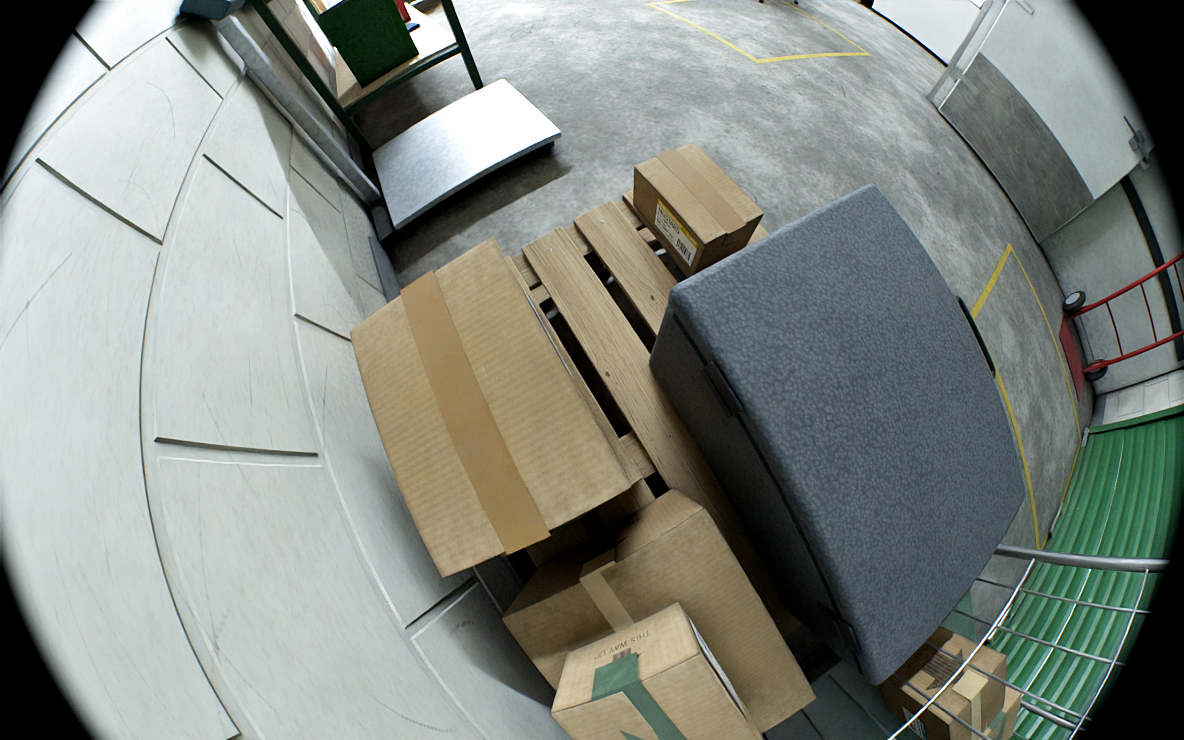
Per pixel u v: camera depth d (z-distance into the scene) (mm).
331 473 338
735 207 572
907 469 279
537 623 359
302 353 382
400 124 1097
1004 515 230
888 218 347
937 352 301
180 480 138
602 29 1149
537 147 883
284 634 157
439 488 318
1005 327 674
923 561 249
